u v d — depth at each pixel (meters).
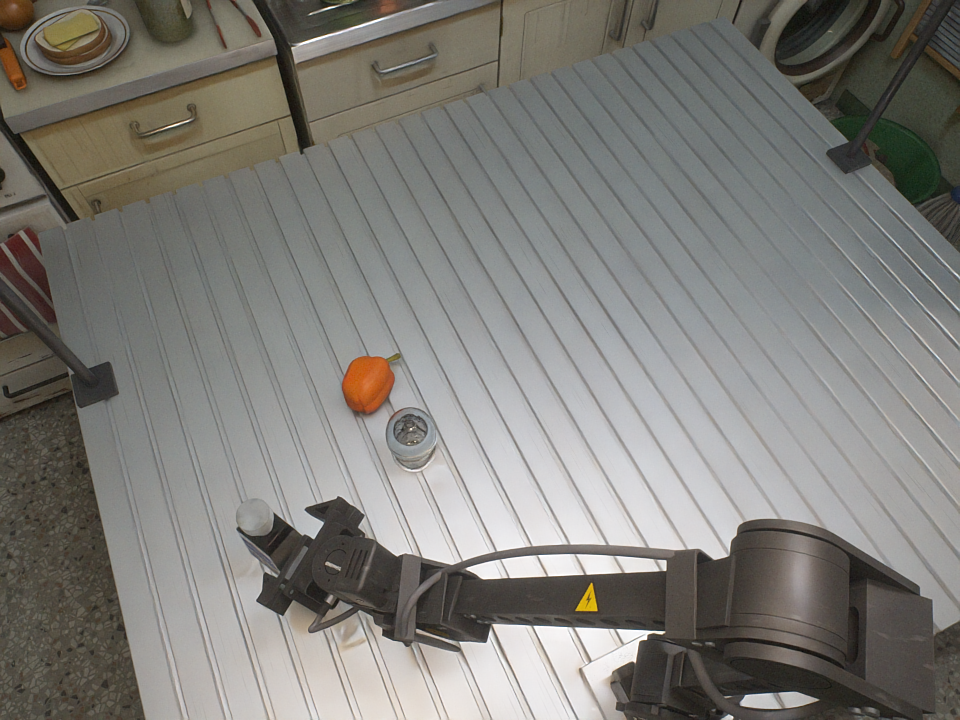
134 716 1.546
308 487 1.048
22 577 1.686
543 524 1.024
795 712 0.494
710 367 1.156
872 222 1.309
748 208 1.315
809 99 2.419
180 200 1.312
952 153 2.179
